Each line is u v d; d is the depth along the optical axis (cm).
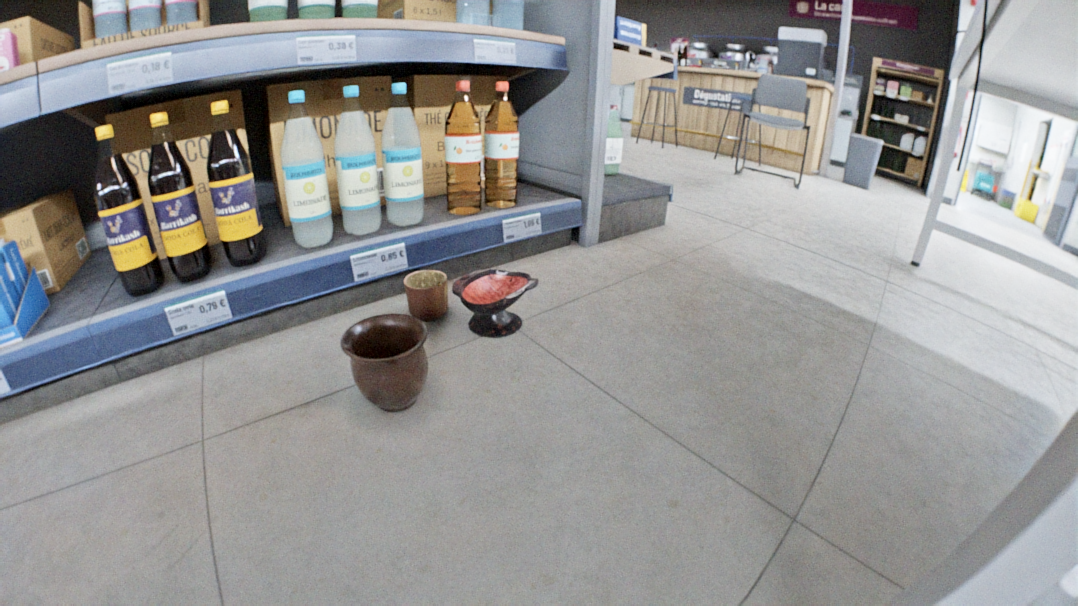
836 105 311.6
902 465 43.2
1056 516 7.9
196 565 29.6
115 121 53.0
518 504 43.8
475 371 66.6
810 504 40.6
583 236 118.9
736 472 47.0
